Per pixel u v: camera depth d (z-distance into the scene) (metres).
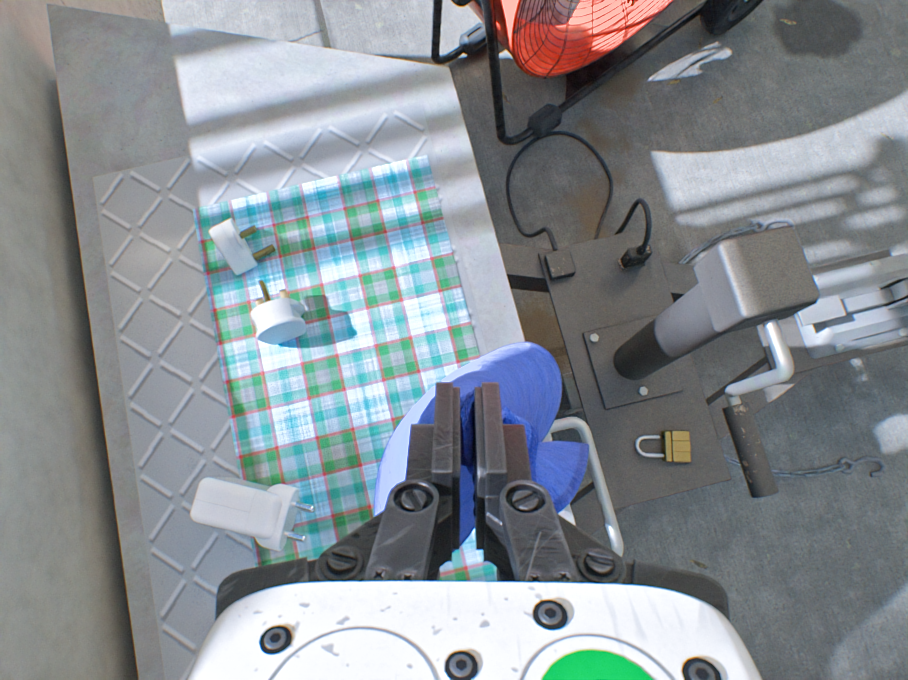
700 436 0.967
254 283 0.600
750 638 1.298
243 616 0.120
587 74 1.517
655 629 0.117
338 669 0.109
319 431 0.572
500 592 0.124
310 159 0.626
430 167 0.622
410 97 0.639
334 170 0.624
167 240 0.611
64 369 0.599
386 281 0.599
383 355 0.585
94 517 0.590
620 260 1.017
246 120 0.636
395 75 0.644
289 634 0.115
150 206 0.618
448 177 0.621
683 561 1.329
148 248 0.610
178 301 0.599
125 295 0.601
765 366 0.993
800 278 0.552
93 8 0.883
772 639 1.297
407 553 0.141
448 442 0.168
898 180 1.493
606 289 1.014
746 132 1.522
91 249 0.611
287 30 1.592
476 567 0.547
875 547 1.331
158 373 0.585
